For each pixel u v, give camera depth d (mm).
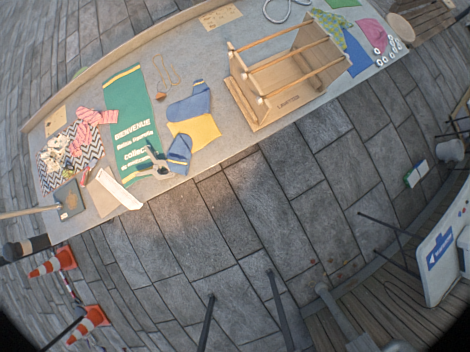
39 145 651
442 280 433
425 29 1072
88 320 921
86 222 568
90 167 601
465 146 1185
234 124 621
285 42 682
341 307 876
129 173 602
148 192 586
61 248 1218
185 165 572
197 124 627
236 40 693
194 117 633
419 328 373
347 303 879
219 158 600
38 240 599
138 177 597
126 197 582
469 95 1302
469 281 343
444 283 425
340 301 933
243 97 576
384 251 1109
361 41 674
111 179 597
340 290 1036
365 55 656
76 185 590
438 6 1154
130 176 599
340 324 681
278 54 654
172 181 591
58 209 555
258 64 648
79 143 630
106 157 620
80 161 621
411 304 543
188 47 698
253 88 431
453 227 494
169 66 684
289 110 606
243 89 543
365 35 679
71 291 1115
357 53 660
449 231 491
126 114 650
